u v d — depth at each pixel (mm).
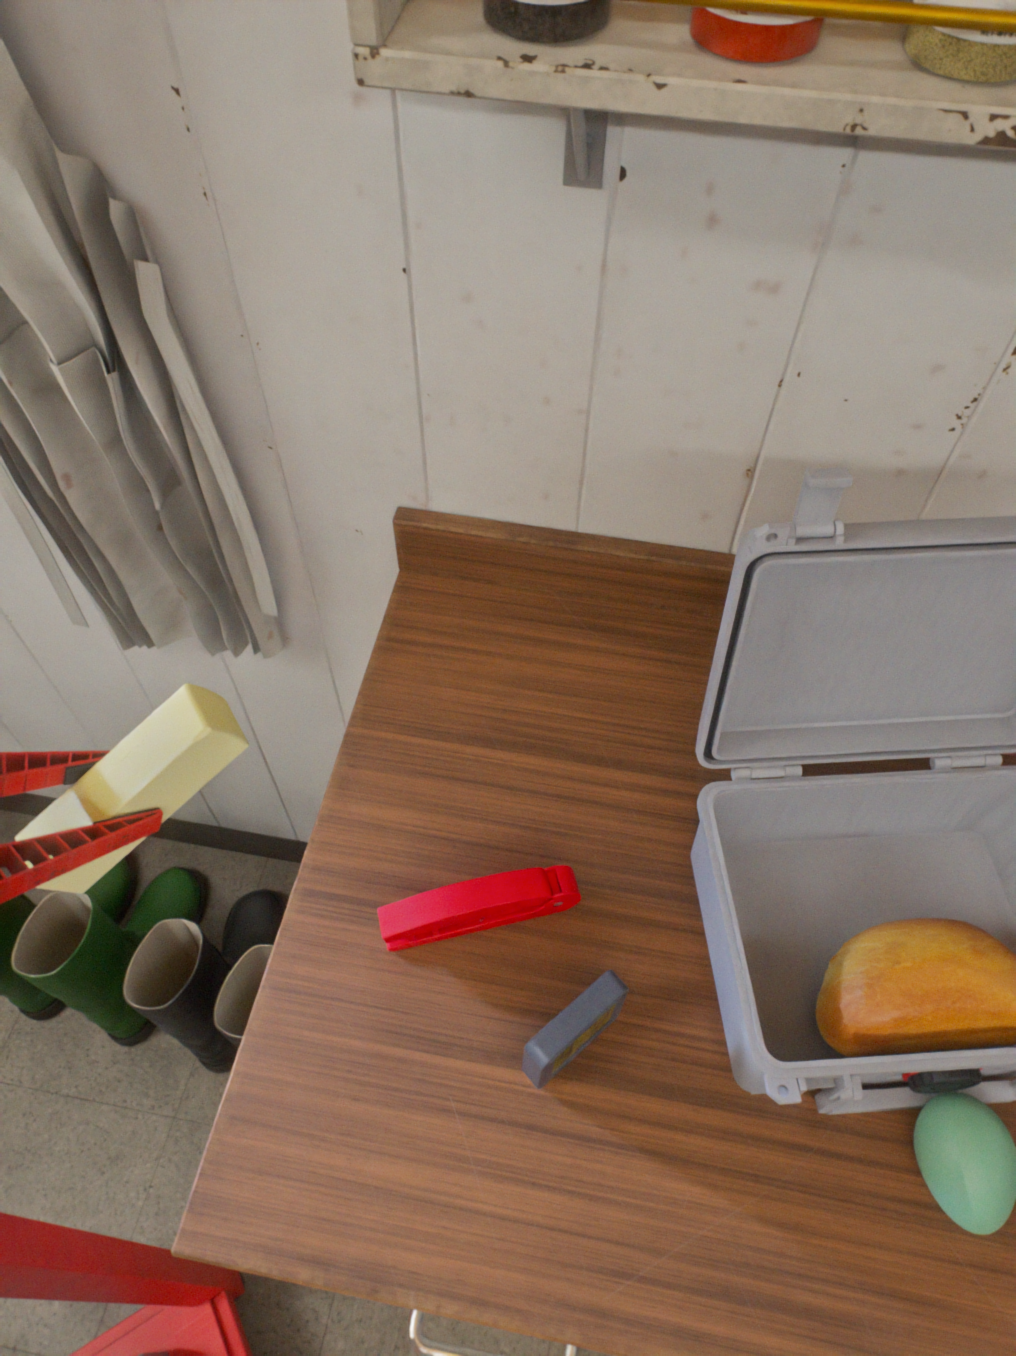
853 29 479
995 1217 568
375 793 771
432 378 744
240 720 1273
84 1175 1385
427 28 474
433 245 651
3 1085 1454
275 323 729
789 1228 598
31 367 760
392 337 720
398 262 667
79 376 727
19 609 1143
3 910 1295
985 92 441
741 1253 590
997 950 601
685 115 457
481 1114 633
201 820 1590
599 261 638
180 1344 1150
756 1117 635
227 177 639
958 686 672
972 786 692
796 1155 622
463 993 679
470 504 852
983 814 731
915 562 586
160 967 1289
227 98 596
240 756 1363
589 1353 1271
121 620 1044
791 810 703
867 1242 594
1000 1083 634
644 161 580
